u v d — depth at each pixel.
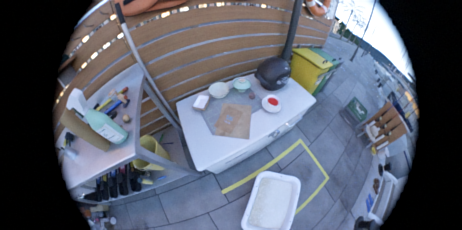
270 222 0.639
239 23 0.645
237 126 0.686
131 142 0.273
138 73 0.514
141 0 0.197
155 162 0.389
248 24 0.679
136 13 0.238
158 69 0.615
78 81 0.203
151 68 0.577
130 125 0.313
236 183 0.944
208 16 0.514
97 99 0.380
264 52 0.988
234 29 0.672
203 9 0.461
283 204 0.727
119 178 0.592
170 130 1.011
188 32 0.542
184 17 0.450
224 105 0.780
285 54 0.986
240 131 0.666
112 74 0.403
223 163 0.729
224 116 0.725
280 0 0.558
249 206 0.706
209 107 0.774
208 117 0.724
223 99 0.817
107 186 0.525
